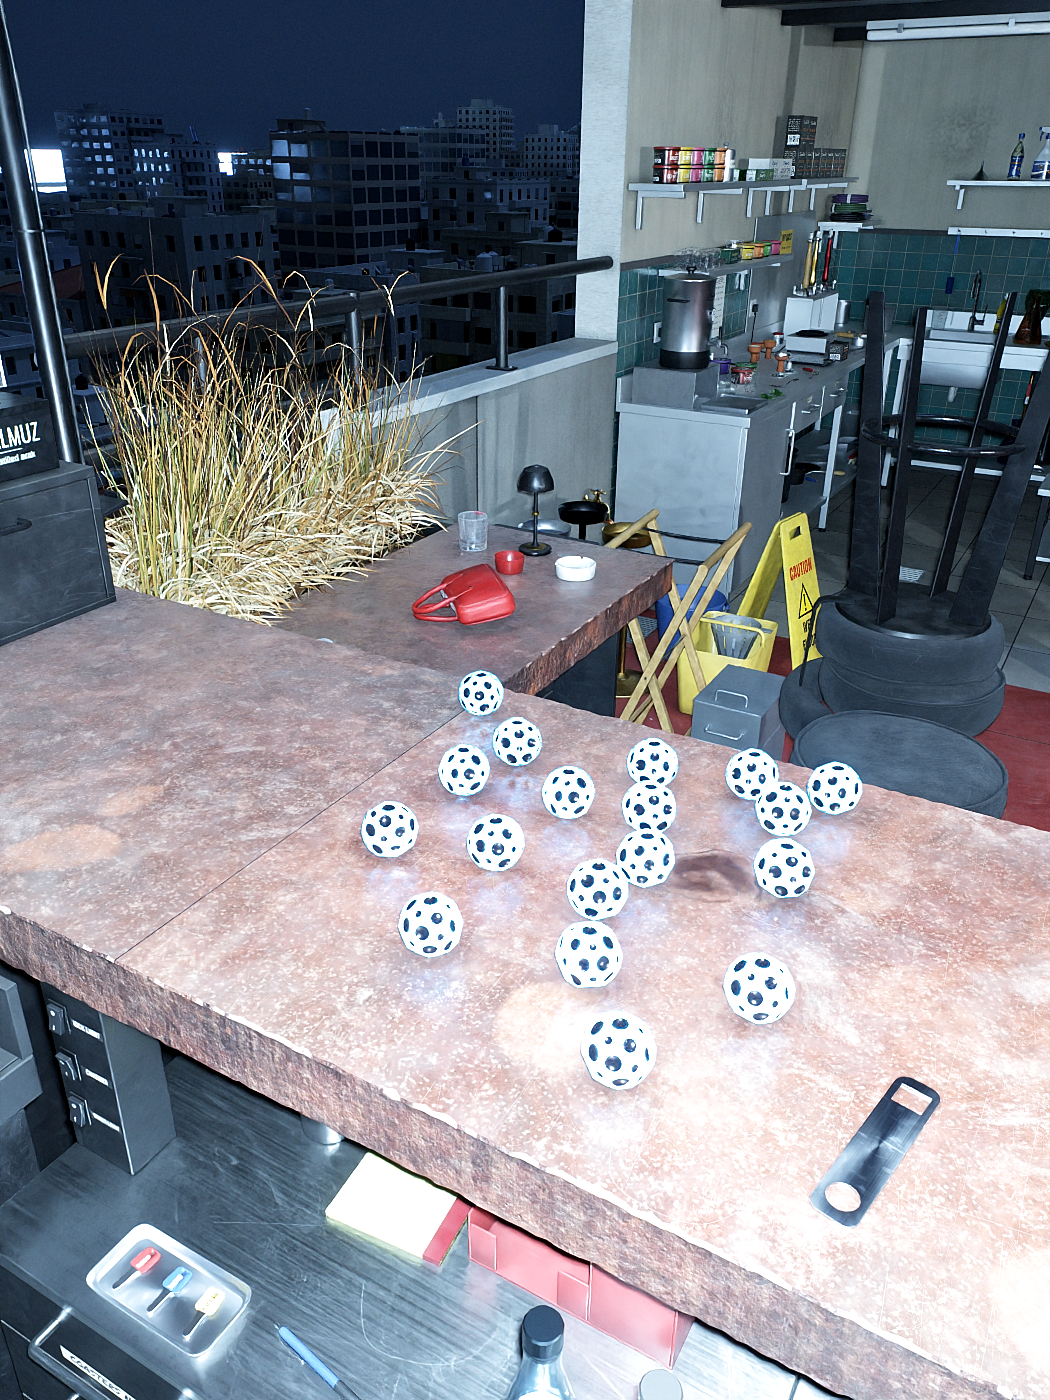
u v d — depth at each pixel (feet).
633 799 4.244
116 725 5.105
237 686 5.492
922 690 7.909
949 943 3.748
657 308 15.804
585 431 14.712
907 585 8.656
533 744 4.732
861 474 8.194
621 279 14.598
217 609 8.139
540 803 4.527
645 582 9.061
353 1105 3.243
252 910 3.867
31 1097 4.127
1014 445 7.243
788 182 17.128
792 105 18.653
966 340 21.868
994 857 4.214
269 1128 4.442
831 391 17.729
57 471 6.038
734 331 18.749
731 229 17.572
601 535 15.942
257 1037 3.369
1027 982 3.576
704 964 3.634
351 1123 3.290
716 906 3.916
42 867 4.088
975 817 4.469
